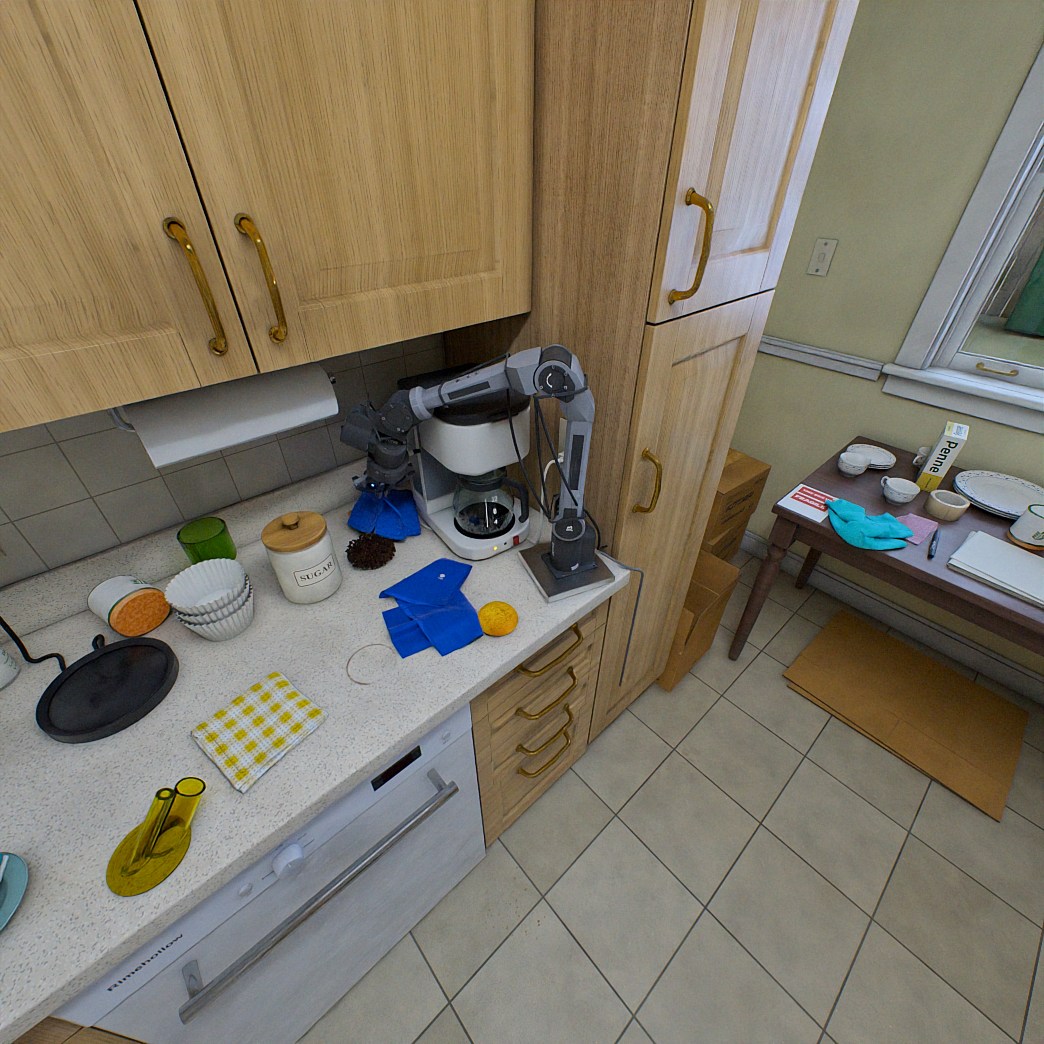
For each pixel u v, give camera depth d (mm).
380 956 1128
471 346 1125
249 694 773
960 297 1529
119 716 736
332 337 704
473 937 1254
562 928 1270
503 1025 1128
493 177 765
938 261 1533
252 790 666
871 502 1514
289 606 936
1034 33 1235
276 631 887
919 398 1696
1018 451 1573
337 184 623
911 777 1582
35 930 546
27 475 789
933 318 1582
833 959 1223
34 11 419
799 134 786
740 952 1233
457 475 1001
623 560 1068
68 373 533
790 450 2118
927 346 1622
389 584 984
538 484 1148
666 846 1421
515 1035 1116
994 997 1170
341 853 814
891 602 2051
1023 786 1561
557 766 1426
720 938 1255
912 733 1686
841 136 1584
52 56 436
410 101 635
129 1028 655
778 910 1302
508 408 830
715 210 728
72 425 799
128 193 501
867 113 1518
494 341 1056
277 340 657
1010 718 1732
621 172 693
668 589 1359
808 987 1182
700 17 553
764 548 2391
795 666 1904
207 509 1001
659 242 695
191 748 712
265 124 554
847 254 1696
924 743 1657
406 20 594
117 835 622
